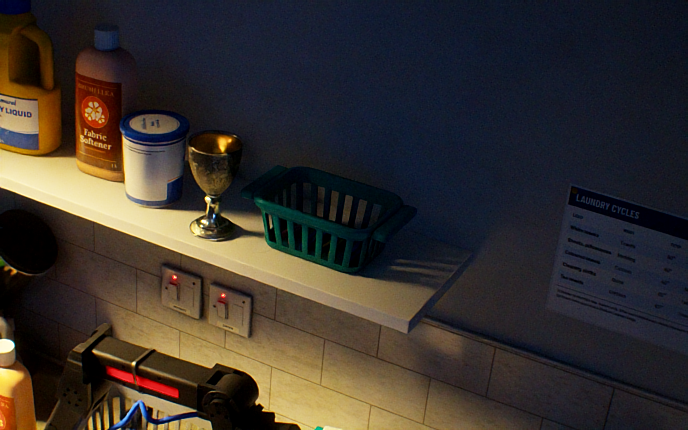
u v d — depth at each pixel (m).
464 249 1.767
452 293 1.814
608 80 1.555
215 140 1.722
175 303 2.084
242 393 1.592
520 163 1.669
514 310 1.771
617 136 1.581
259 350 2.044
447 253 1.751
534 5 1.564
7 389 1.920
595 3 1.521
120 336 2.205
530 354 1.775
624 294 1.668
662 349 1.674
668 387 1.694
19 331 2.351
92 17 1.943
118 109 1.803
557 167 1.643
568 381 1.763
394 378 1.923
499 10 1.592
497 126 1.664
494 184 1.703
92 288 2.190
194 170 1.678
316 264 1.688
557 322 1.743
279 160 1.873
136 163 1.761
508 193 1.698
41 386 2.248
